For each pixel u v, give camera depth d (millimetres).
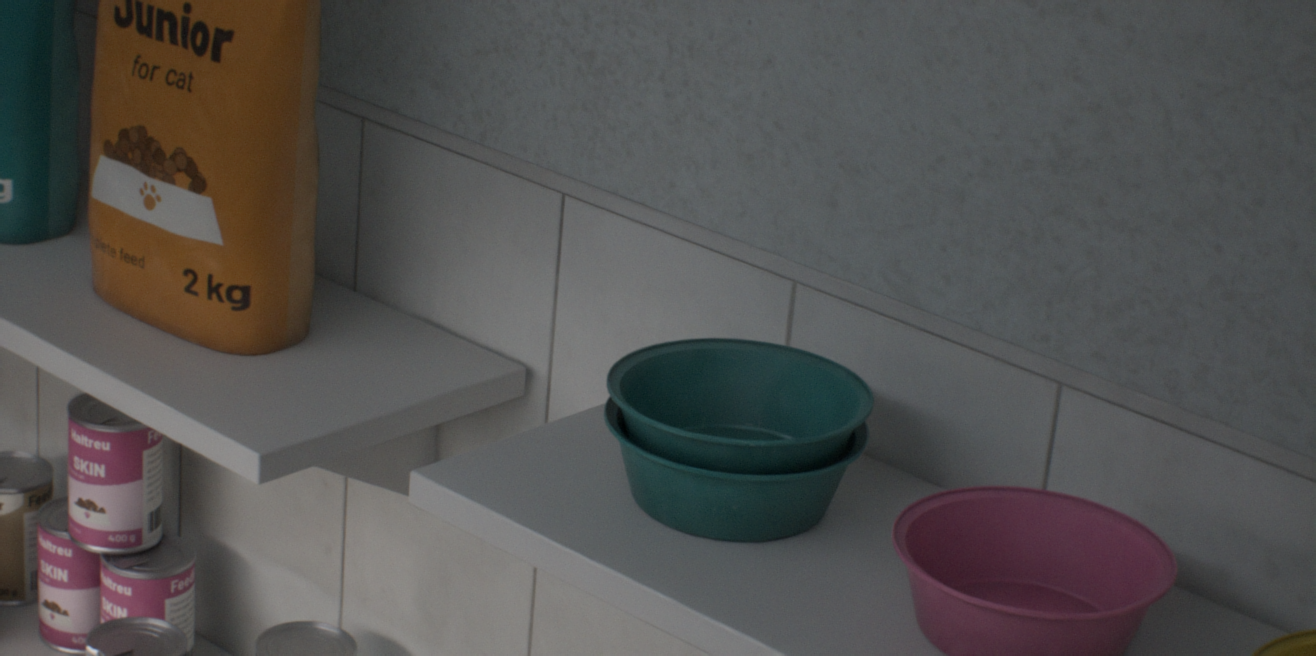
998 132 1515
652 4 1672
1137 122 1450
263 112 1723
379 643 2005
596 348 1774
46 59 1901
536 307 1804
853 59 1574
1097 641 1359
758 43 1620
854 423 1482
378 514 1970
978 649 1366
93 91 1818
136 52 1770
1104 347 1499
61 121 1932
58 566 2075
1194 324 1454
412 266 1881
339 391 1747
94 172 1818
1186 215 1442
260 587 2093
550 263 1785
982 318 1553
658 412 1569
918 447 1606
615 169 1726
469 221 1830
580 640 1851
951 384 1578
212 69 1726
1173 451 1481
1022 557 1472
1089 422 1516
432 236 1859
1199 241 1440
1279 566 1450
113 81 1795
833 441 1483
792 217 1634
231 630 2134
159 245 1783
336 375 1771
